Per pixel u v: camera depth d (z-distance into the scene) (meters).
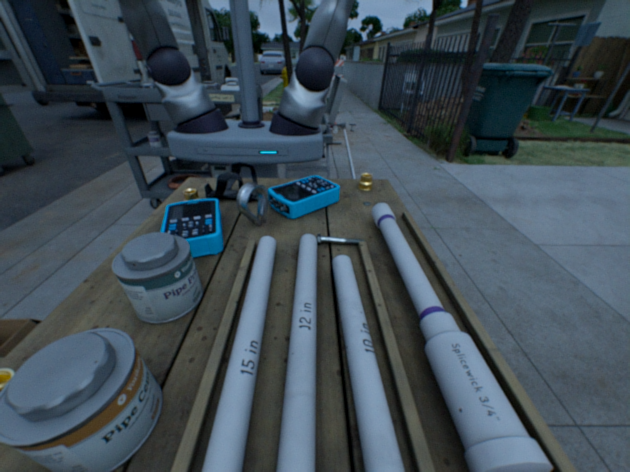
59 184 2.434
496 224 1.949
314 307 0.288
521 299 1.335
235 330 0.286
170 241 0.281
